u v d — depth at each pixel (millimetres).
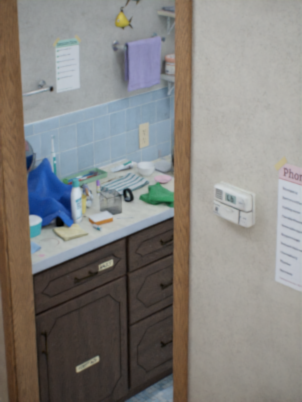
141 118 4294
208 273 2252
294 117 1904
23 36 3671
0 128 2931
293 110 1901
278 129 1949
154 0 4169
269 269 2072
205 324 2310
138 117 4276
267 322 2120
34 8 3677
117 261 3553
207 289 2270
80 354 3528
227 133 2080
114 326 3635
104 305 3560
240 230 2121
